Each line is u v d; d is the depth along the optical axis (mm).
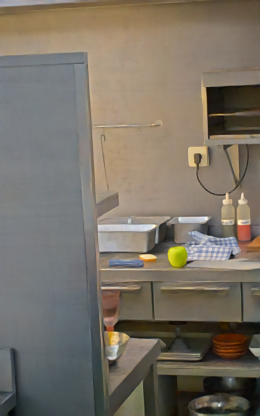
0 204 3025
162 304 4584
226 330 5102
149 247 4906
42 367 3067
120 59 5200
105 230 5074
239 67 5057
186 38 5101
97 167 5313
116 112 5245
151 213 5276
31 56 2935
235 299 4497
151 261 4701
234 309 4505
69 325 3026
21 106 2965
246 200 5039
